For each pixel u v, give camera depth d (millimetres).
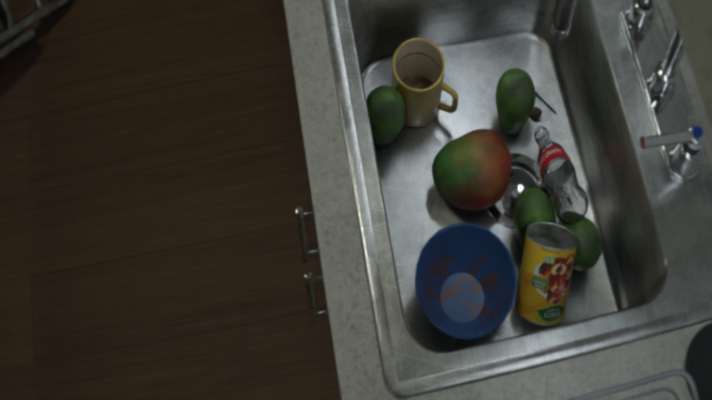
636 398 1111
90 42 2422
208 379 2068
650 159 1234
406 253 1397
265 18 2437
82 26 2443
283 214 2221
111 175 2268
